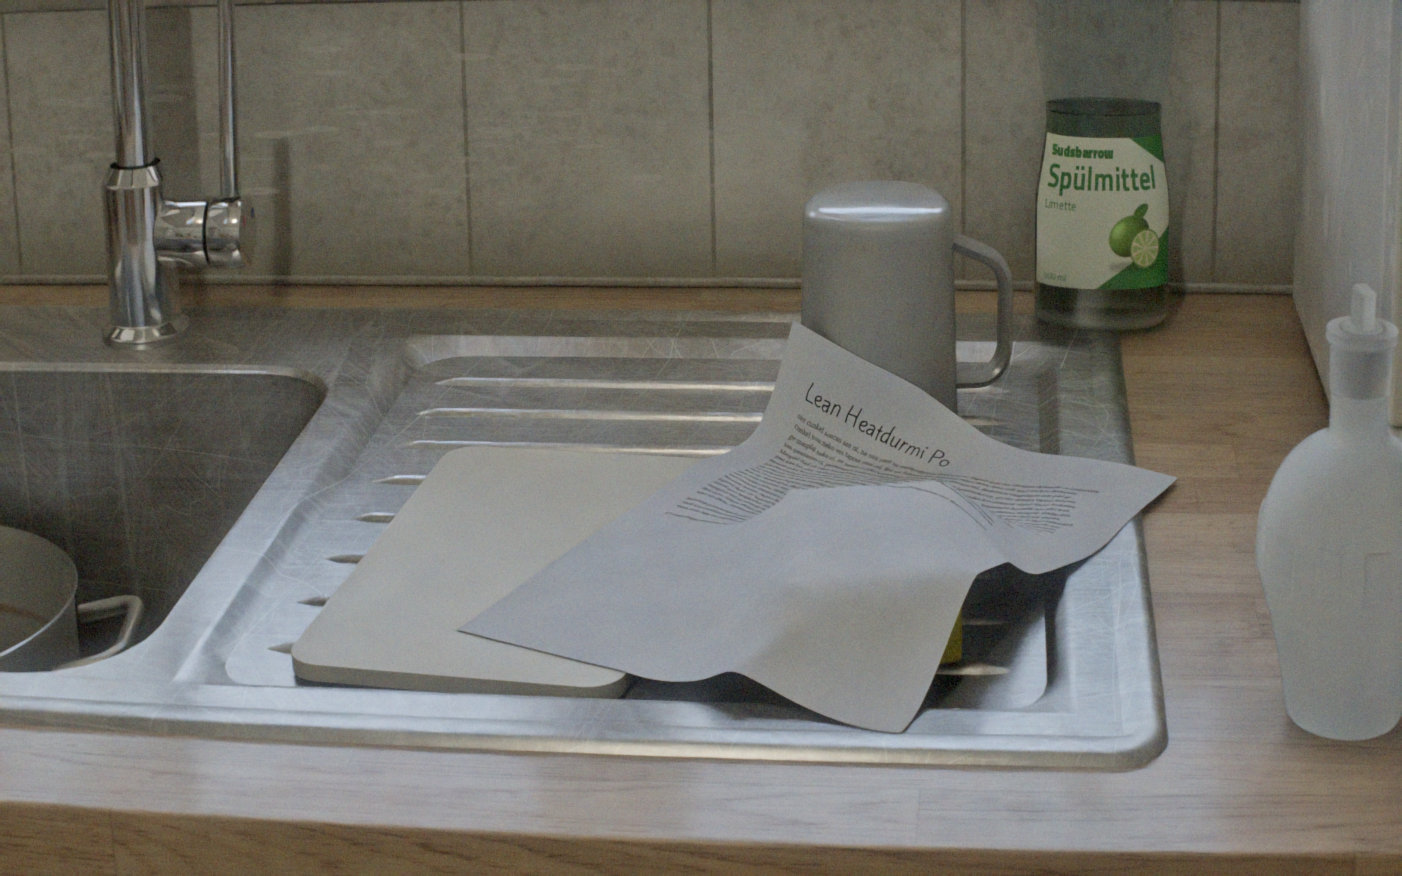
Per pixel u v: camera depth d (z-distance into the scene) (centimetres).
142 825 87.4
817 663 93.6
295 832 86.6
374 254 145.8
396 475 117.8
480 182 143.9
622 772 89.4
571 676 95.8
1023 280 140.9
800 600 95.0
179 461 133.6
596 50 141.1
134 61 133.0
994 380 122.9
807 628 94.2
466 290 144.3
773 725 91.9
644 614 100.6
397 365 131.8
